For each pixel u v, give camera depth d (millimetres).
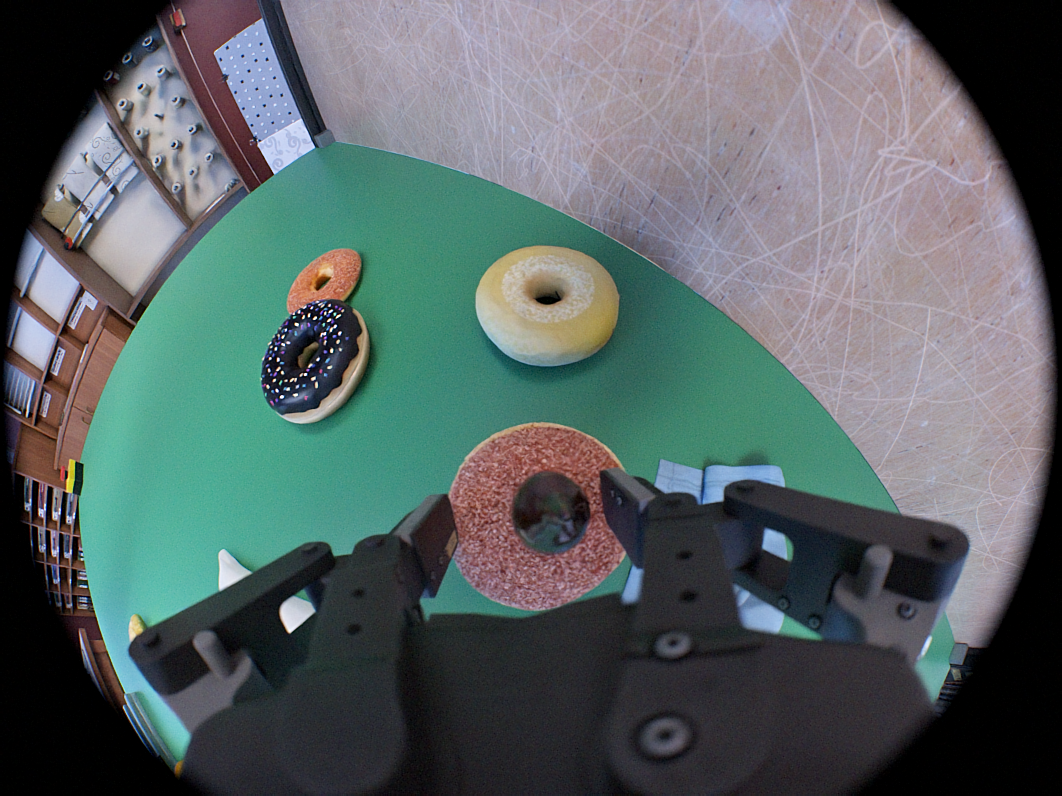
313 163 384
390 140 322
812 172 80
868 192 59
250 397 179
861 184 60
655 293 208
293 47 185
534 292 179
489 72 155
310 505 148
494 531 101
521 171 238
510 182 260
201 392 182
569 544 86
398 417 172
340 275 203
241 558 126
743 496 52
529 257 175
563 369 183
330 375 150
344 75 229
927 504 83
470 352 189
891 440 114
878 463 132
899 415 101
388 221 255
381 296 212
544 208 252
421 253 230
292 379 146
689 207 160
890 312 83
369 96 253
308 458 161
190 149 439
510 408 174
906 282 64
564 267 172
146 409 174
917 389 81
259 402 177
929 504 80
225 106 446
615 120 142
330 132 406
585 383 179
